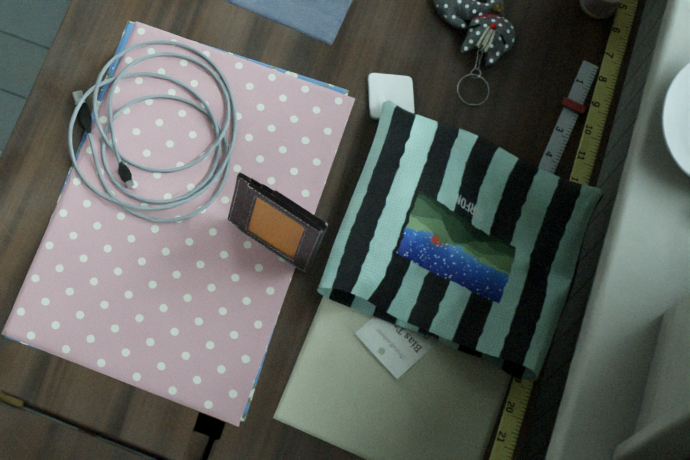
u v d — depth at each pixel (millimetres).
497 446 1175
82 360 1205
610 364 1020
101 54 1319
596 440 998
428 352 1206
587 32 1326
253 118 1292
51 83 1308
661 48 1123
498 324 1199
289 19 1332
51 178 1271
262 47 1321
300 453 1174
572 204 1228
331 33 1326
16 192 1266
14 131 1289
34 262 1239
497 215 1249
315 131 1286
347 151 1280
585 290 1417
